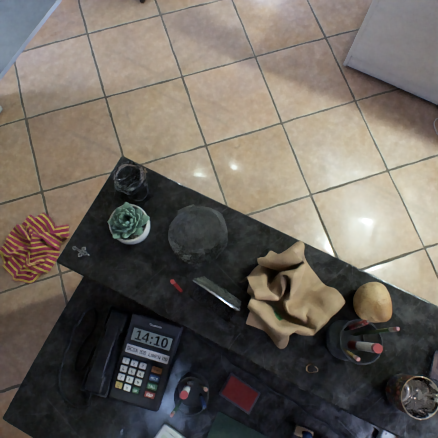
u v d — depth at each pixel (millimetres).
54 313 1833
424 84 2075
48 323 1820
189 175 2035
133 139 2079
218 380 972
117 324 937
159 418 946
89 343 987
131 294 825
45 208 1967
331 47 2269
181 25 2279
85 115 2108
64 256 843
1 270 1878
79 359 976
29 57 2196
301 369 796
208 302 825
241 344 805
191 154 2067
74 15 2280
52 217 1954
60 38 2234
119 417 944
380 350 676
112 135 2082
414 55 1939
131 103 2135
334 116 2149
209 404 957
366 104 2174
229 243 860
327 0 2358
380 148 2105
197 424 945
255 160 2068
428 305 837
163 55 2222
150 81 2175
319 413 959
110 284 830
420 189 2048
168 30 2267
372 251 1953
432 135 2135
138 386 933
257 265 849
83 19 2275
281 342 767
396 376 762
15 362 1770
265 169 2056
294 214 1994
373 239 1970
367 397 785
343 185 2045
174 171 2038
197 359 984
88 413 944
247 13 2314
